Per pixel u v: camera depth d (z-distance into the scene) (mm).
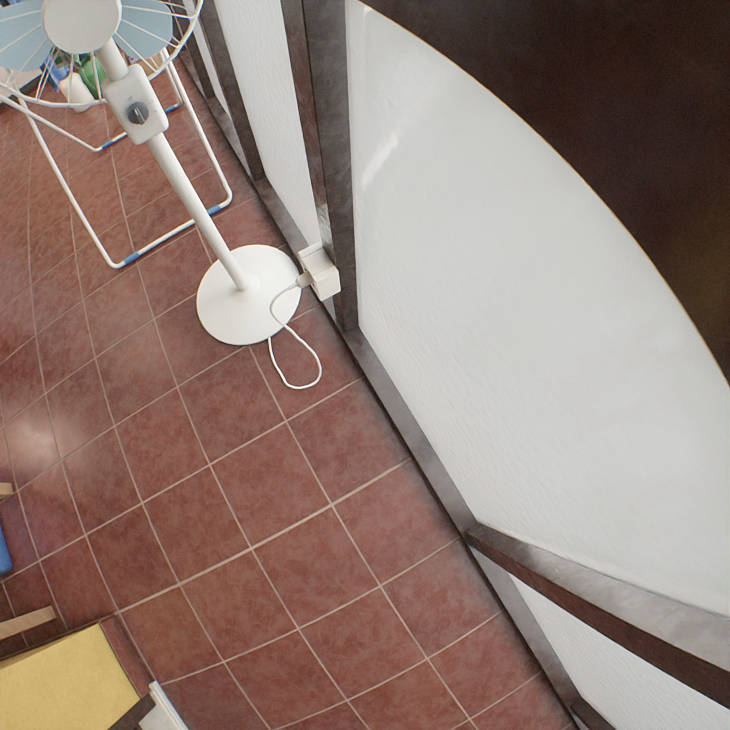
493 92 131
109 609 794
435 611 830
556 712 722
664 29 58
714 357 98
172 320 1052
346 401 989
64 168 1281
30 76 1463
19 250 1149
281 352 1026
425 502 914
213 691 742
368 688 763
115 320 1052
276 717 728
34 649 638
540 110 116
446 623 820
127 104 399
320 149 396
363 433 965
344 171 452
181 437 951
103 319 1053
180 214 1171
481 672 774
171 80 1089
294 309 1050
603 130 98
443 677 773
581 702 679
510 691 753
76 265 1117
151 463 927
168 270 1103
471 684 764
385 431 967
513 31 102
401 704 748
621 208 109
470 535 800
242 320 1026
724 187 70
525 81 113
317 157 421
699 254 89
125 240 1143
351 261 677
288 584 847
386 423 973
